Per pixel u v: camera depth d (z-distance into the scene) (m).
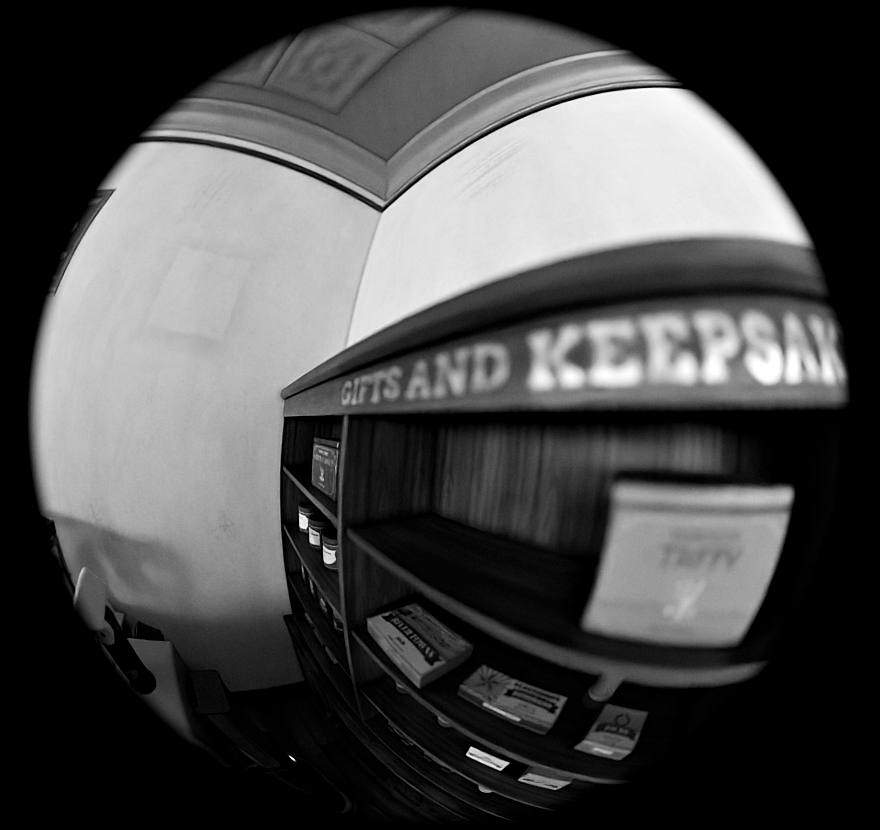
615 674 0.090
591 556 0.316
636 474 0.232
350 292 1.199
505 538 0.434
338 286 1.143
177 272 0.508
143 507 0.433
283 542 0.894
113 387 0.341
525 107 0.475
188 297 0.583
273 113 0.389
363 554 0.446
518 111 0.513
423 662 0.295
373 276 1.124
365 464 0.462
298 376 1.022
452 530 0.471
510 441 0.463
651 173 0.228
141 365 0.453
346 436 0.433
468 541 0.416
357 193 1.116
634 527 0.153
